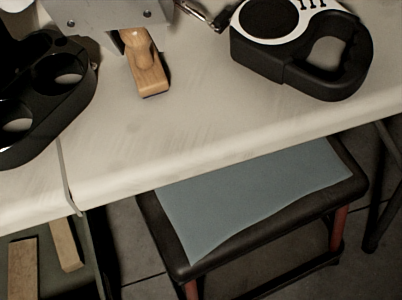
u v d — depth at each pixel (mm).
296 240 1050
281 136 438
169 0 368
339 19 453
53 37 467
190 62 479
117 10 354
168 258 723
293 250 1040
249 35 444
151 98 461
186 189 773
